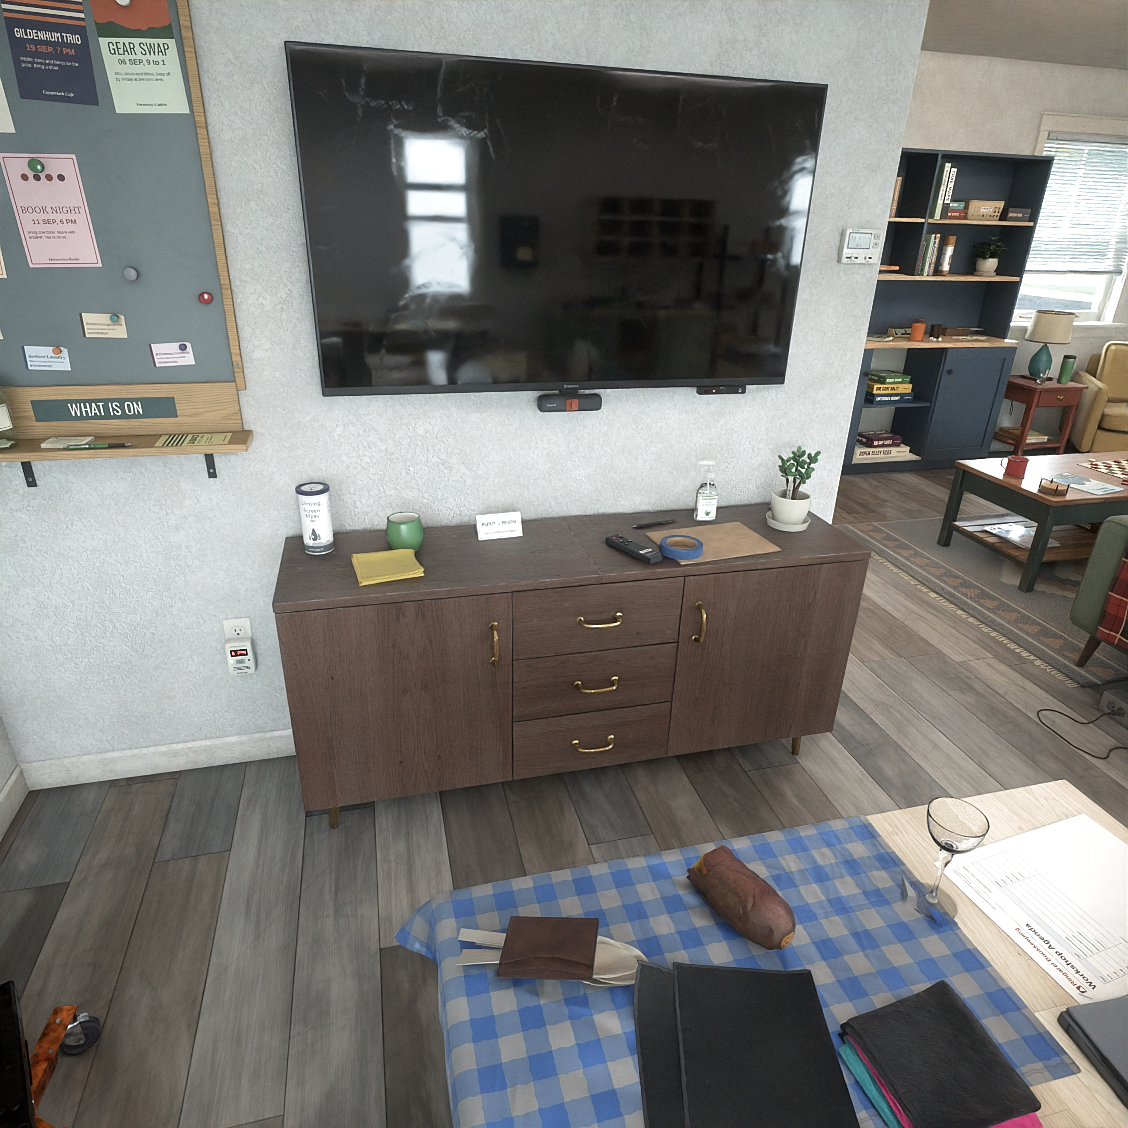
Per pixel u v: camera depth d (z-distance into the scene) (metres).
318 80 1.534
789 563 1.930
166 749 2.154
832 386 2.222
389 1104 1.383
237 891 1.807
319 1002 1.558
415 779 1.916
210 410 1.805
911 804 2.142
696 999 0.796
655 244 1.838
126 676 2.045
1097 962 0.852
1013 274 4.816
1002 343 4.809
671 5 1.714
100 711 2.067
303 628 1.668
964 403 4.938
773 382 2.071
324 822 2.019
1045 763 2.325
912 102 4.426
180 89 1.549
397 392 1.829
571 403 1.928
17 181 1.545
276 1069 1.435
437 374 1.835
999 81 4.503
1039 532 3.308
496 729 1.915
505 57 1.675
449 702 1.846
